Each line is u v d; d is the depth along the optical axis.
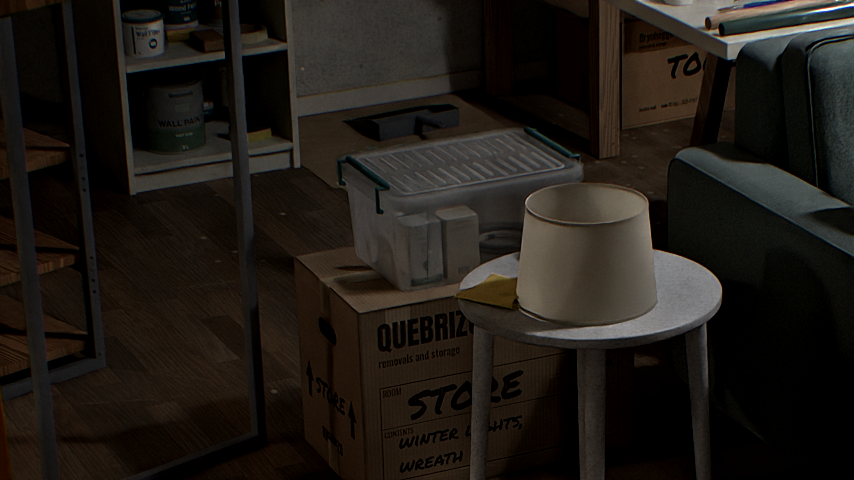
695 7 4.960
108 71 6.268
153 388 5.216
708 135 5.265
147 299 5.674
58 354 5.254
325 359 4.754
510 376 4.721
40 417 4.564
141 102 6.656
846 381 4.245
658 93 6.735
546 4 6.617
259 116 6.656
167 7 6.431
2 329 5.354
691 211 4.613
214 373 5.281
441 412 4.688
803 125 4.530
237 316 5.570
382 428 4.648
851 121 4.527
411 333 4.597
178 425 5.044
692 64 6.752
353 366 4.612
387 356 4.594
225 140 6.488
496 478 4.791
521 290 4.204
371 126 6.697
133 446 4.957
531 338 4.120
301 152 6.607
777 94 4.574
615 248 4.111
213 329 5.503
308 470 4.841
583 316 4.140
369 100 6.963
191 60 6.256
